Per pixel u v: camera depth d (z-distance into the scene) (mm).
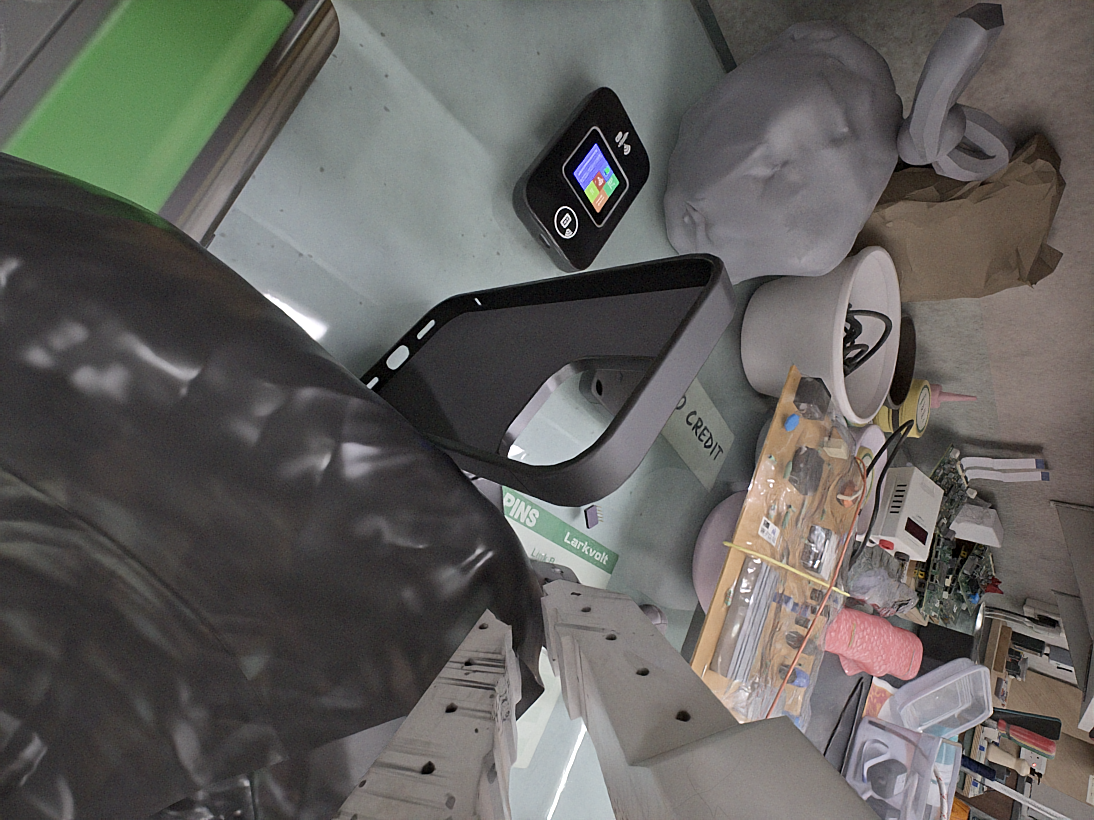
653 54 319
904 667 755
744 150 268
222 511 101
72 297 84
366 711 113
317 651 114
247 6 158
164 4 145
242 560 108
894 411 531
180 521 103
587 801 354
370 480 100
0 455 93
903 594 807
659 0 317
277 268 191
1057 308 440
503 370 156
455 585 105
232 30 156
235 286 103
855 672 695
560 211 246
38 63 130
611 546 342
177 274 94
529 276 271
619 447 92
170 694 123
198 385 90
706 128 286
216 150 157
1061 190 323
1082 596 690
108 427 91
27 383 85
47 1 130
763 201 265
